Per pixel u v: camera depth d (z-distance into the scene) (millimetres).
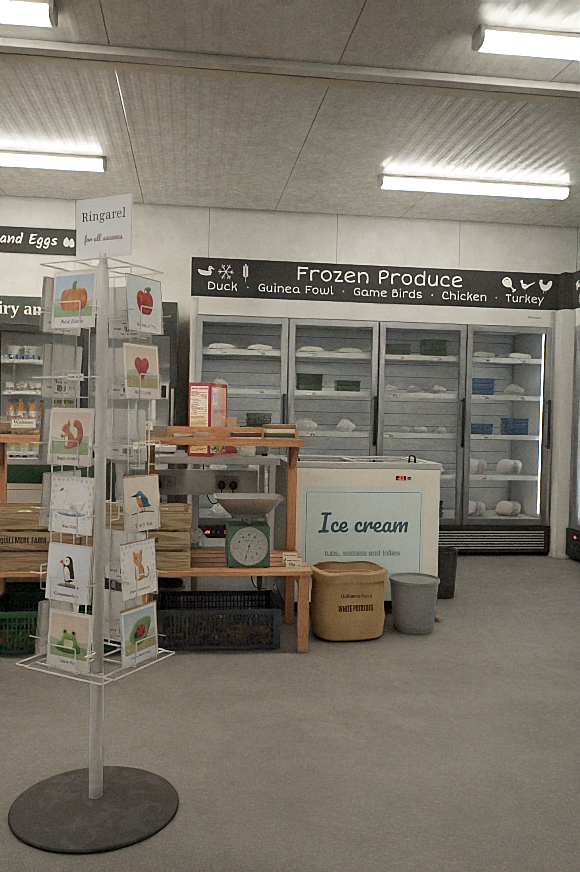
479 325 6286
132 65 4007
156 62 3904
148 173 5883
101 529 2210
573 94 4183
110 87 4318
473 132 4886
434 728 2862
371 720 2924
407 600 4056
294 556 3904
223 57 3892
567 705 3118
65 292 2095
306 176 5874
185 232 6803
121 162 5633
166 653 3672
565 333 6290
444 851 2057
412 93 4312
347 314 6141
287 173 5810
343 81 4146
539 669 3555
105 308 2193
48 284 2189
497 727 2883
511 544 6378
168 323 6050
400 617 4091
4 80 4254
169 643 3718
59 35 3725
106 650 3659
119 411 2343
